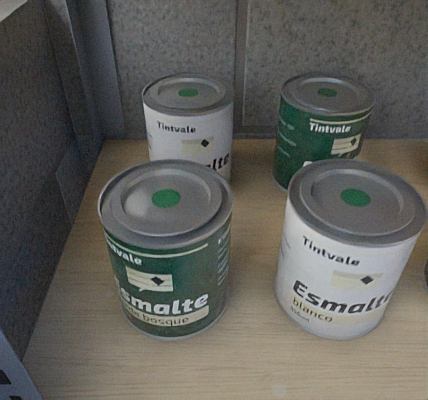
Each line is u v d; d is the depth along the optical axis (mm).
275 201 504
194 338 359
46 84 510
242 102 589
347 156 468
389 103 590
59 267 422
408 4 504
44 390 324
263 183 532
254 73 560
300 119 446
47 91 513
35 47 478
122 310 378
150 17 512
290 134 467
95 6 497
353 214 307
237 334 362
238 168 557
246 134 622
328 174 345
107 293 397
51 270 524
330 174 346
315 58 547
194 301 329
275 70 557
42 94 497
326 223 296
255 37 528
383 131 622
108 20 508
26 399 303
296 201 322
